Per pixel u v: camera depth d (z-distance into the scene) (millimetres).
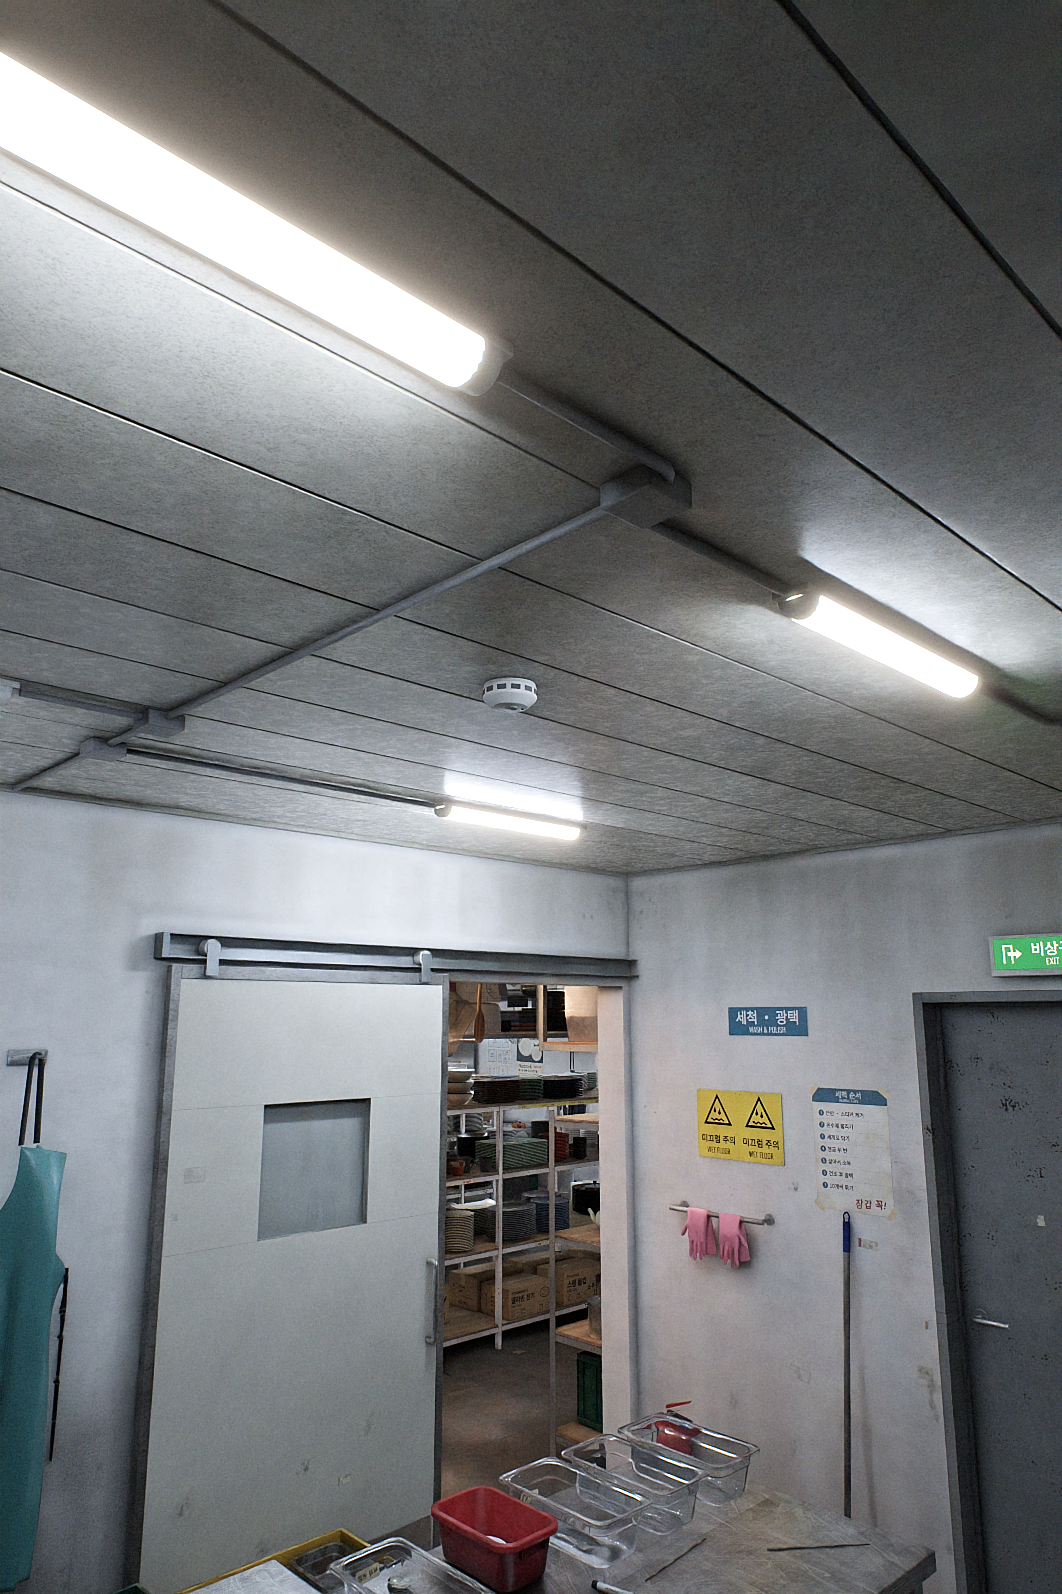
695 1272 4072
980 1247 3415
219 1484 2931
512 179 790
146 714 2145
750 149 763
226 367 1019
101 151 724
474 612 1634
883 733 2331
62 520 1333
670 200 810
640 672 1919
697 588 1544
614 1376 4224
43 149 712
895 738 2373
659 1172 4267
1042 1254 3276
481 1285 6527
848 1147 3682
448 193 804
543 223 834
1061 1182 3266
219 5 659
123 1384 2835
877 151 764
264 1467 3028
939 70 700
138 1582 2742
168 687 2004
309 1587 1832
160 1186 2937
